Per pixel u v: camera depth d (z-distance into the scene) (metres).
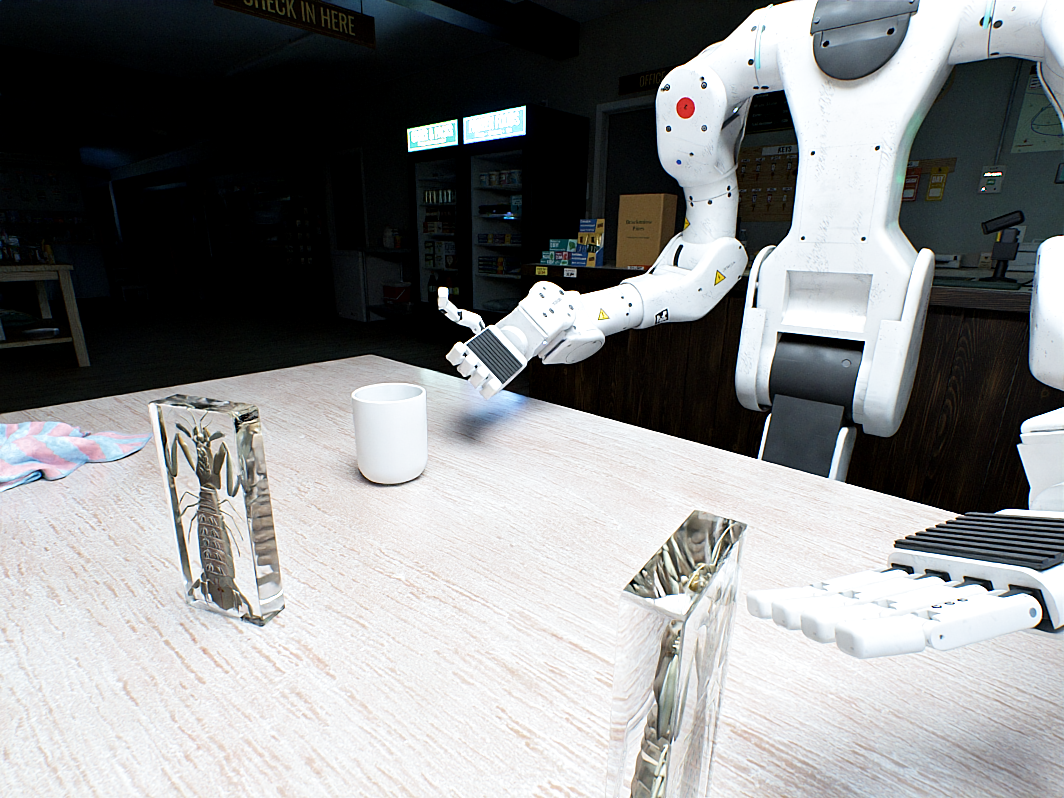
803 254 0.782
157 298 9.115
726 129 0.873
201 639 0.384
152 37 5.084
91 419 0.828
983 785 0.287
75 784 0.282
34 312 7.433
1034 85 2.905
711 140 0.831
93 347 5.250
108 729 0.314
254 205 9.507
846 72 0.677
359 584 0.446
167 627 0.395
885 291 0.731
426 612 0.413
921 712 0.331
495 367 0.746
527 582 0.450
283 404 0.909
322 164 7.776
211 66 5.959
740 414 2.130
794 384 0.833
